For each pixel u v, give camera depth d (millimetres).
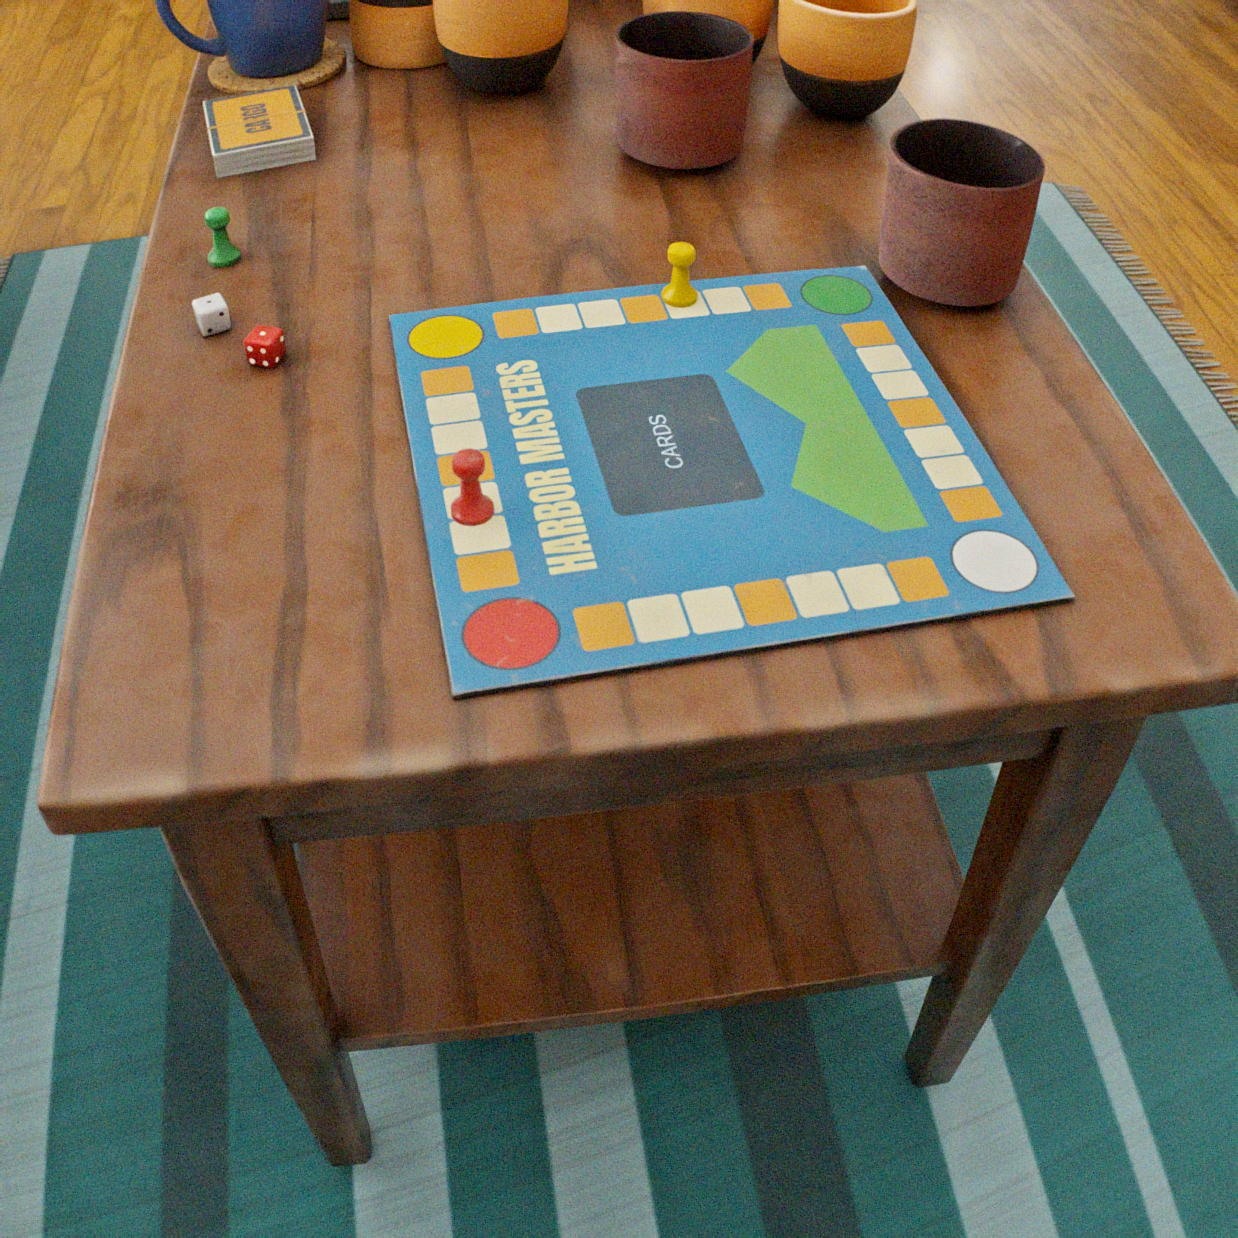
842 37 786
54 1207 809
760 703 513
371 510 584
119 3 2244
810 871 815
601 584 550
